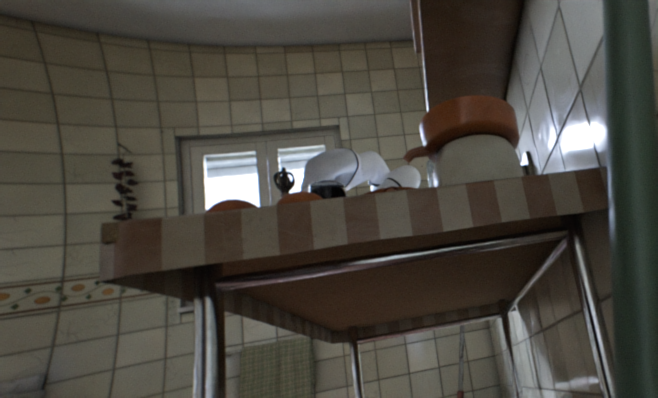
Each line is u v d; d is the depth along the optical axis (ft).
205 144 8.312
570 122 2.444
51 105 8.001
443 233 2.233
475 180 2.174
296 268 1.823
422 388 7.691
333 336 4.568
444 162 2.258
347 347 7.668
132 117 8.121
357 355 4.389
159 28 8.338
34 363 7.047
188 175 8.117
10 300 7.217
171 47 8.571
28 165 7.714
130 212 7.629
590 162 2.250
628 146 0.654
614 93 0.690
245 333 7.465
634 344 0.578
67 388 7.001
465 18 2.988
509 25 3.129
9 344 7.085
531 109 3.175
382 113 8.933
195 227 1.661
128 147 7.976
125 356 7.155
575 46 2.218
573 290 2.845
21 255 7.376
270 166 8.393
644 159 0.646
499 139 2.308
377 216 1.781
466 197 1.866
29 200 7.583
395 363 7.727
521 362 5.247
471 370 7.901
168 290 1.911
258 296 2.672
